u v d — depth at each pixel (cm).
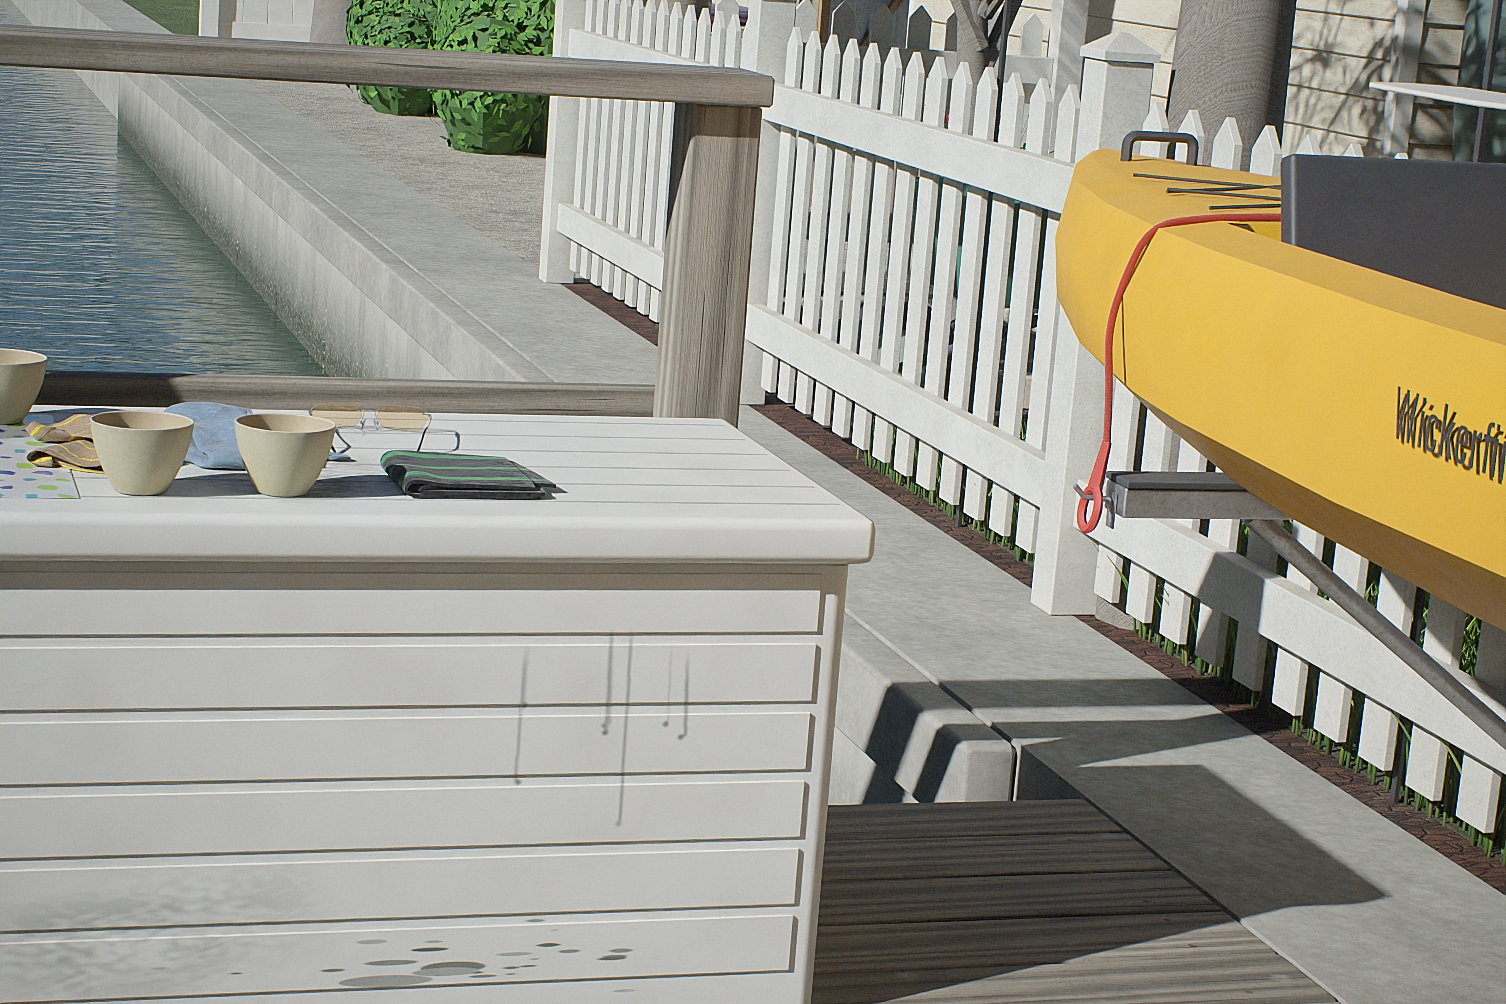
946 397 621.1
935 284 561.0
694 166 343.0
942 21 1314.5
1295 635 411.5
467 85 330.0
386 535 275.3
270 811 280.7
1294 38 992.2
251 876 281.6
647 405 357.4
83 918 277.5
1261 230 288.6
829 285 622.2
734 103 340.1
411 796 284.7
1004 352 765.6
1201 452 299.4
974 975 320.7
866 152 600.2
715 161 343.6
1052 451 489.6
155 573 271.9
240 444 278.3
